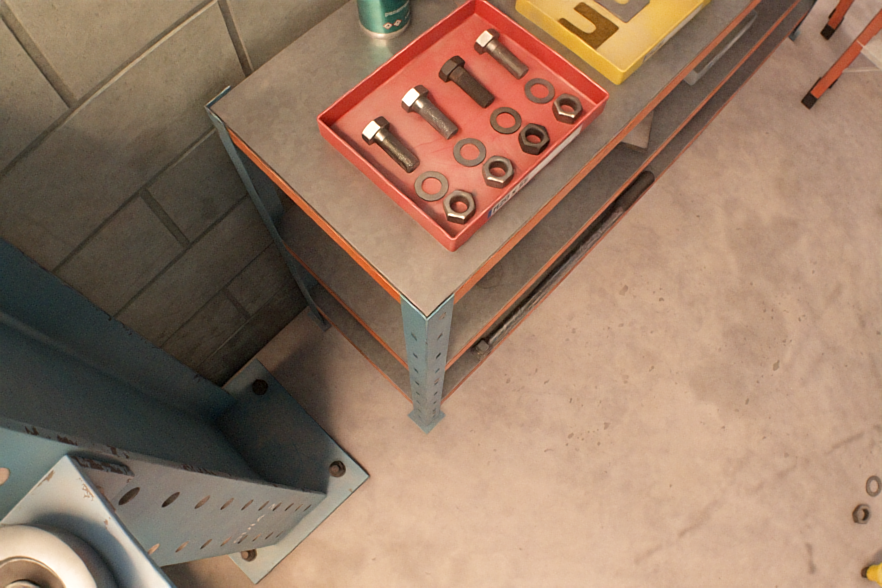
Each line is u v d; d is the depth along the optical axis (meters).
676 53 0.803
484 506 1.471
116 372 0.985
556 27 0.784
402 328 1.061
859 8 1.971
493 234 0.721
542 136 0.741
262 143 0.756
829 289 1.635
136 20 0.616
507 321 1.411
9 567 0.323
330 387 1.554
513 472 1.495
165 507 0.616
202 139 0.855
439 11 0.817
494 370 1.568
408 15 0.790
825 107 1.821
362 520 1.459
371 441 1.515
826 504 1.457
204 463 1.074
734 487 1.477
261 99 0.775
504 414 1.536
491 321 1.084
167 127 0.779
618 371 1.568
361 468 1.482
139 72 0.675
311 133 0.759
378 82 0.767
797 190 1.726
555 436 1.520
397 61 0.763
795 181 1.735
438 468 1.497
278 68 0.789
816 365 1.570
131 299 0.991
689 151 1.757
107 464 0.431
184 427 1.170
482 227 0.723
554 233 1.112
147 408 1.028
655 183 1.724
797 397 1.544
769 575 1.407
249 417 1.509
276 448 1.488
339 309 1.445
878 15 1.463
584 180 1.144
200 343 1.291
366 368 1.568
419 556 1.435
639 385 1.557
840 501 1.458
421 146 0.751
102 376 0.924
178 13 0.655
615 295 1.626
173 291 1.071
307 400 1.543
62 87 0.604
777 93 1.830
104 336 0.890
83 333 0.841
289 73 0.786
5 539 0.326
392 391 1.552
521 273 1.090
